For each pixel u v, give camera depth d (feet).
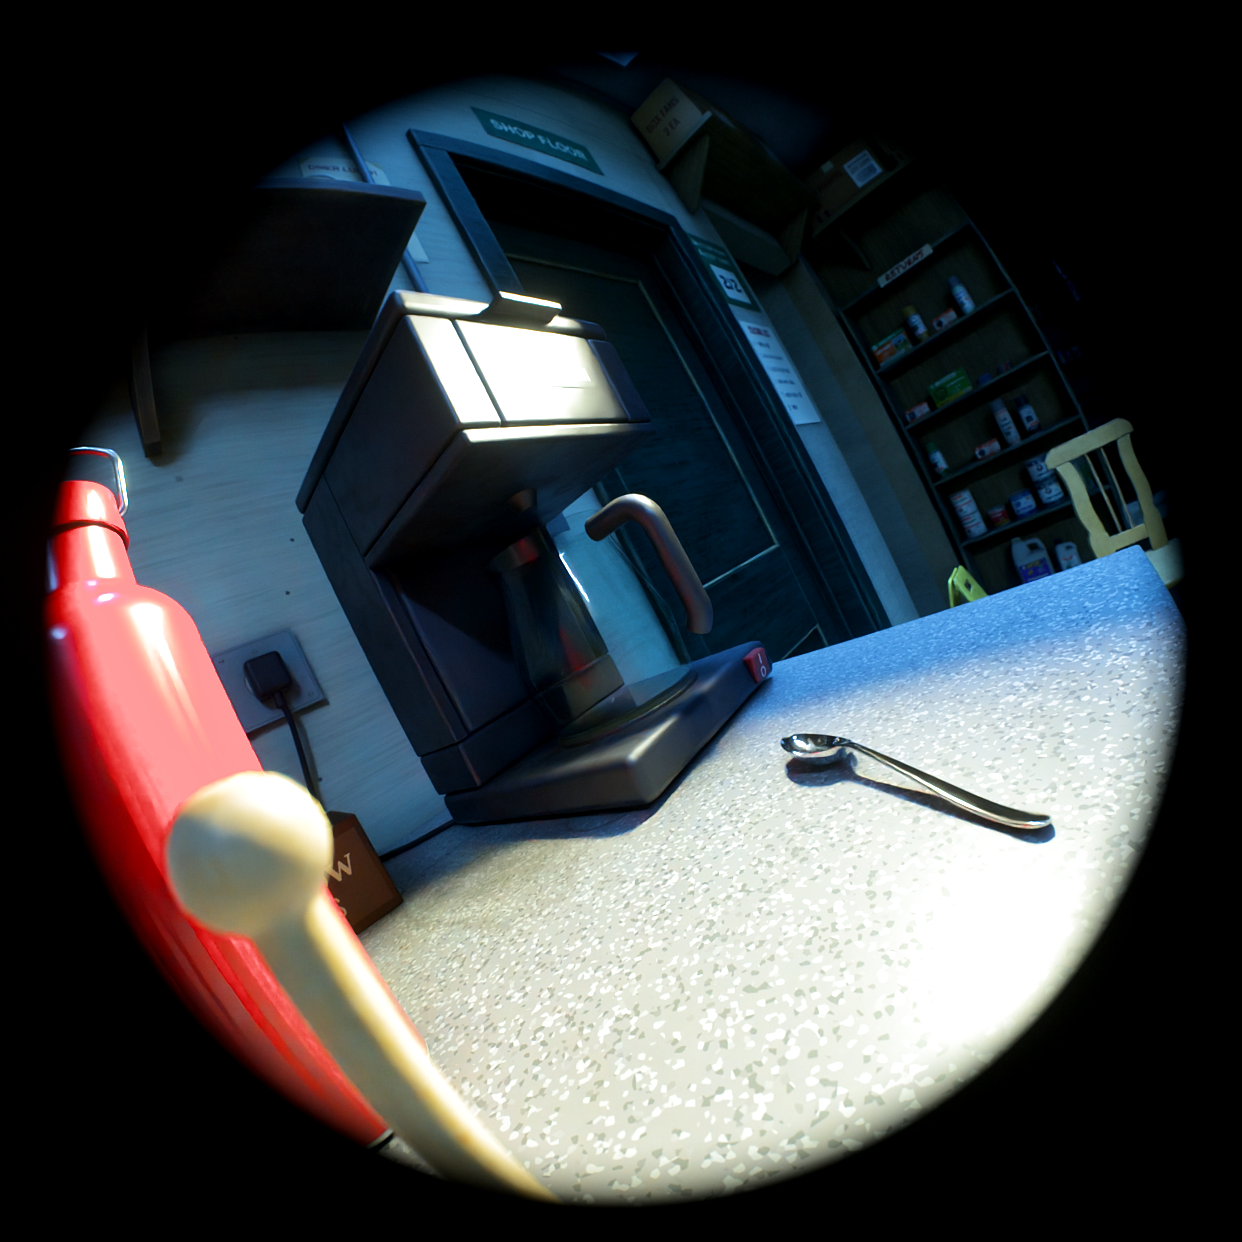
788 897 0.515
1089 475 6.922
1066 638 0.700
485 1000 0.582
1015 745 0.544
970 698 0.706
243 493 1.692
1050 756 0.489
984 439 8.038
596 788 0.964
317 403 1.971
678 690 1.163
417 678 1.263
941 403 7.883
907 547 8.961
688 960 0.496
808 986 0.391
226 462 1.678
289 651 1.624
